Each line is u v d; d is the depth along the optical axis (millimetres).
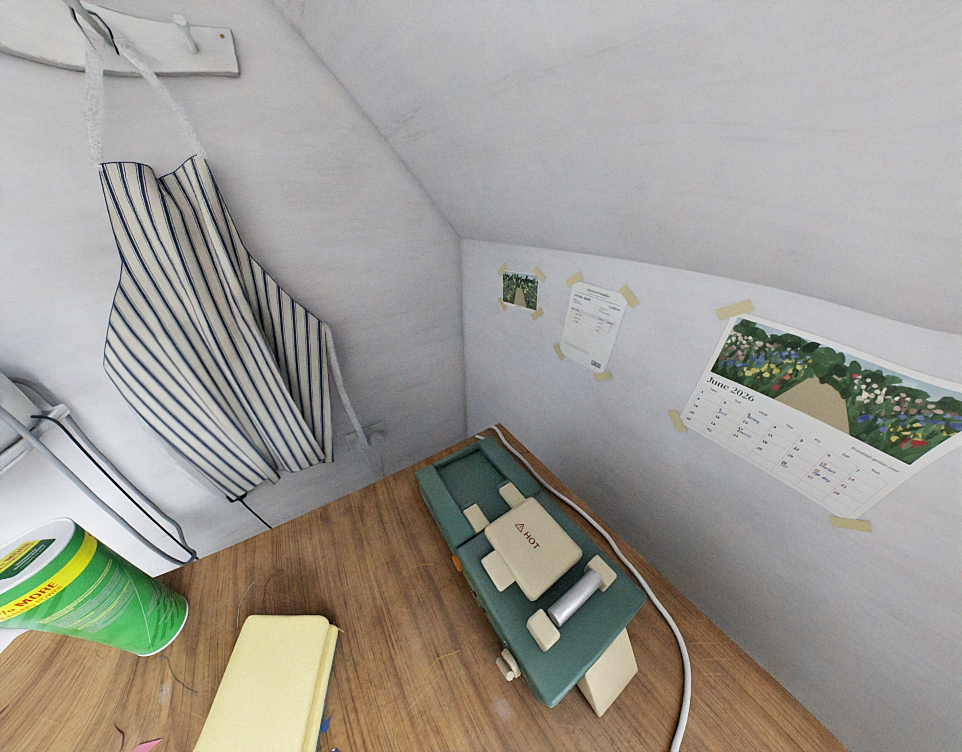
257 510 839
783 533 314
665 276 374
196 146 402
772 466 313
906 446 195
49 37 275
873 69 109
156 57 330
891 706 236
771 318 282
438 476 367
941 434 175
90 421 495
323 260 650
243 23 377
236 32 379
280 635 210
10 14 262
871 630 235
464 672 228
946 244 134
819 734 161
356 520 366
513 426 884
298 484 887
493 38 253
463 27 260
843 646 259
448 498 337
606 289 463
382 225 690
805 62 123
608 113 250
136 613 197
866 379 216
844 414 238
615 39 189
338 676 222
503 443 494
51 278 376
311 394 726
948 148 112
